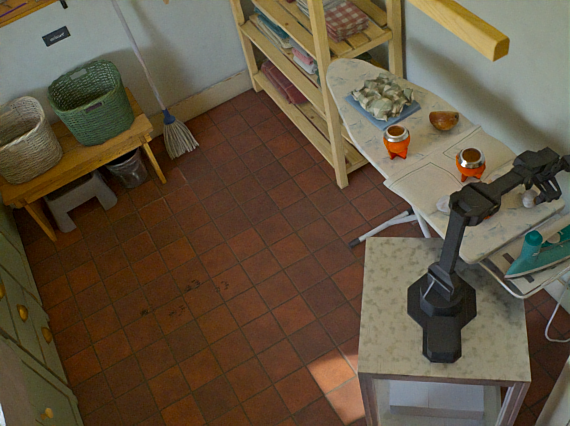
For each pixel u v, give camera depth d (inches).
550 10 71.11
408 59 108.12
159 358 109.82
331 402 99.33
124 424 103.44
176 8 125.79
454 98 100.88
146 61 130.83
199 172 135.57
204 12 129.60
